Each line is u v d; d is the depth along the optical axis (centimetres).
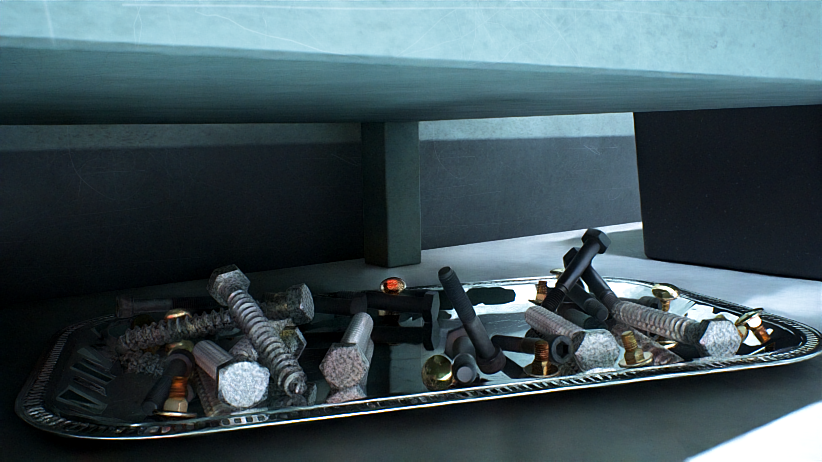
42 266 70.1
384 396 38.5
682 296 60.3
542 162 107.5
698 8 23.3
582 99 36.4
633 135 119.0
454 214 98.7
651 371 41.5
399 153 82.8
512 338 48.6
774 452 34.0
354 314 57.4
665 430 36.8
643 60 21.9
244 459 34.4
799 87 29.6
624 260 85.4
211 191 79.1
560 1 19.7
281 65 16.4
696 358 43.9
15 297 69.0
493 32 18.5
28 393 40.0
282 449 35.4
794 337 47.8
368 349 51.6
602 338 44.5
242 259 81.7
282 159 83.6
